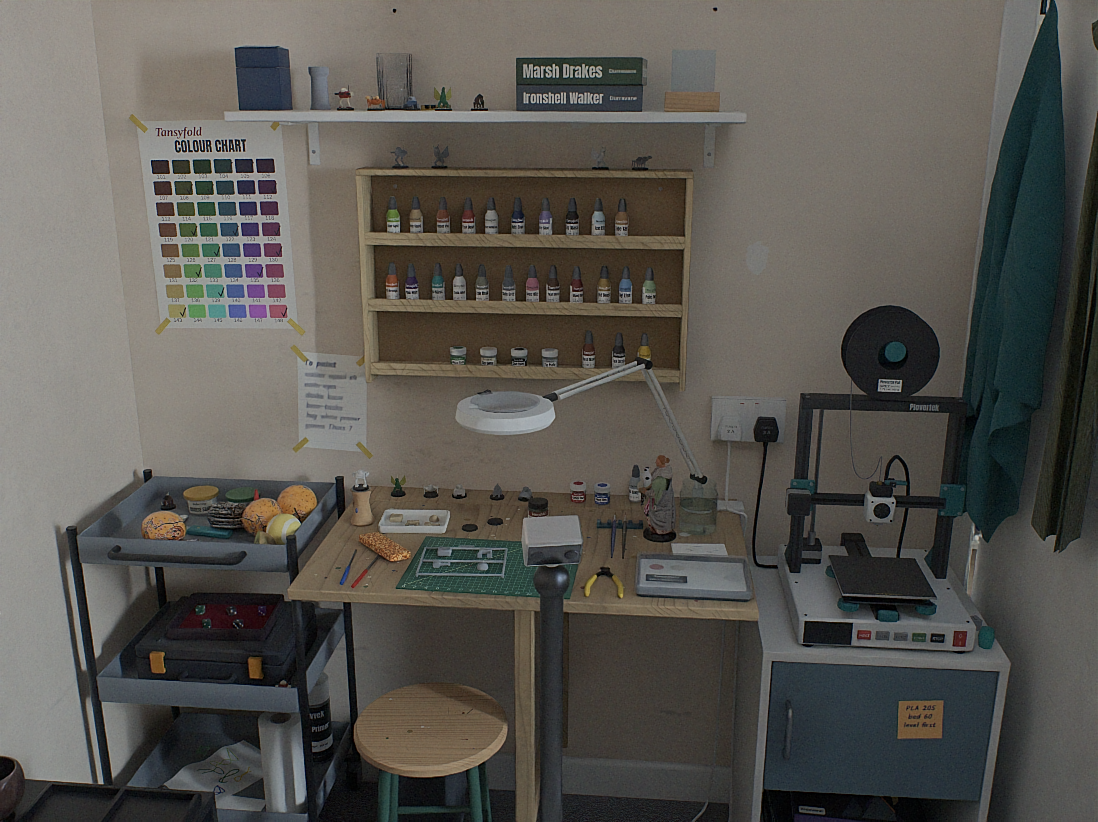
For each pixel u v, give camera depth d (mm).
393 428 2224
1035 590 1845
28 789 1648
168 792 1610
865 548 2074
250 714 2465
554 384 2163
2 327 1781
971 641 1806
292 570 1916
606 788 2416
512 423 1765
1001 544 2027
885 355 1816
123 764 2249
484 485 2242
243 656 2055
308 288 2153
